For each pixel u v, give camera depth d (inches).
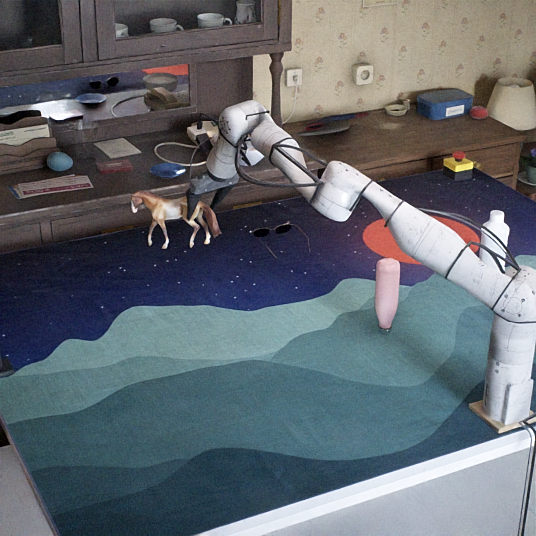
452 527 114.80
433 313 107.58
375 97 160.04
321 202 87.64
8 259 117.23
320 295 110.68
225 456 86.51
